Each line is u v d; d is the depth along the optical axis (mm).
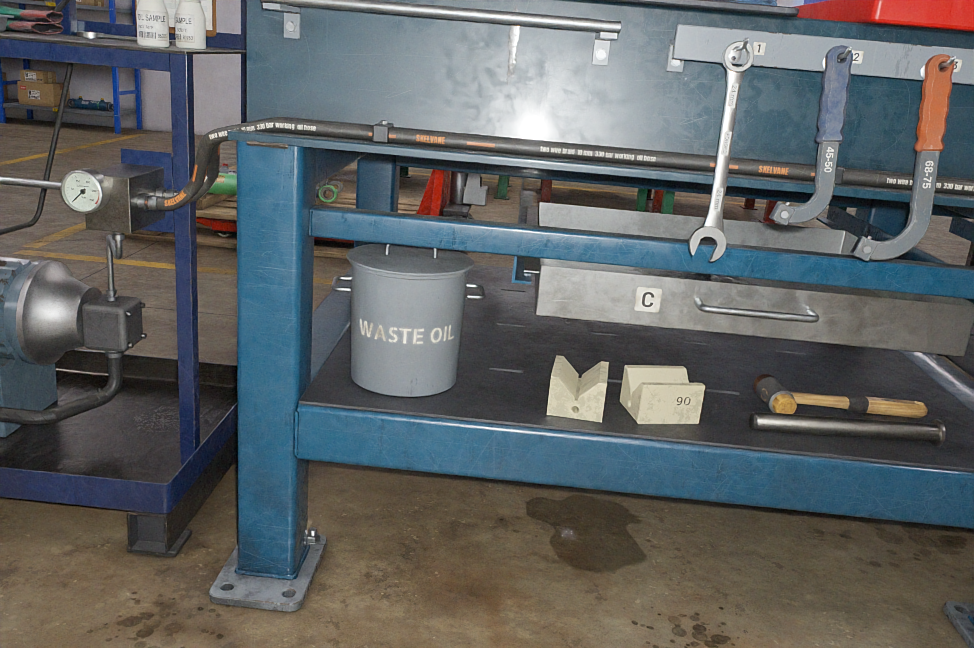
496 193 5717
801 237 1978
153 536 1556
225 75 7221
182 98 1459
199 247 3687
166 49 1432
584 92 1297
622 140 1315
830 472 1366
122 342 1701
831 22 1247
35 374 1804
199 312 2859
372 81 1311
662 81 1285
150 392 1987
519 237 1337
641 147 1316
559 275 1405
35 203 4247
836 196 2154
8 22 1644
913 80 1264
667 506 1872
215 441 1714
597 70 1286
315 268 3517
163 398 1961
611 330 1887
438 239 1346
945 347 1403
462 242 1345
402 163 2195
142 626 1362
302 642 1358
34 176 4926
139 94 7272
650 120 1303
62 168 5252
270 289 1330
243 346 1361
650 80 1286
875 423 1414
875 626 1522
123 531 1609
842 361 1814
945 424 1524
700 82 1283
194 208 1537
